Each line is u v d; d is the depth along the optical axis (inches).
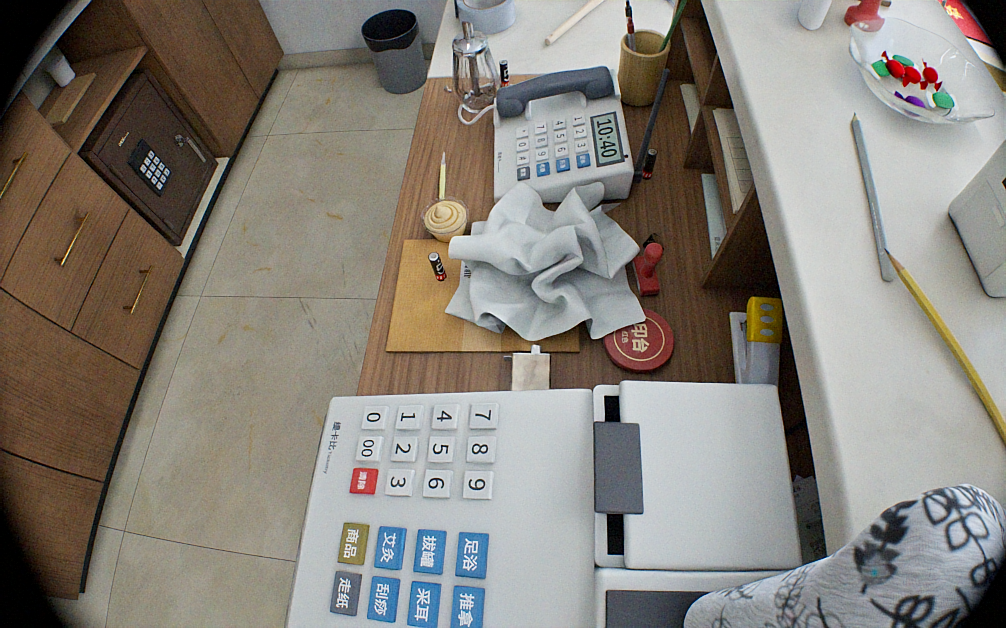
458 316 23.37
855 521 9.52
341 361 57.60
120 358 51.52
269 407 55.44
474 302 21.81
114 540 48.83
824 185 13.74
